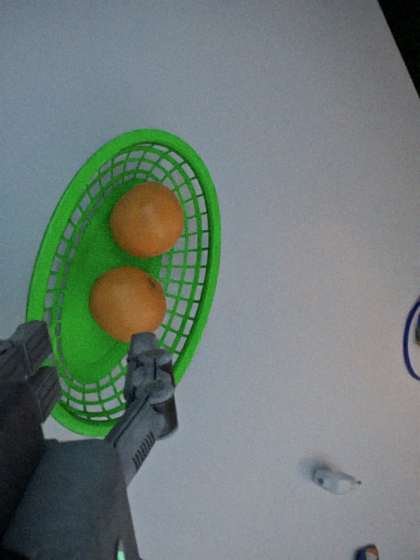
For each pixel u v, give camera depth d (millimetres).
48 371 223
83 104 343
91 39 346
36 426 108
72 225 325
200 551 423
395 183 628
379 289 608
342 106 548
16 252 315
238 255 446
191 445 414
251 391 461
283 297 488
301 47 499
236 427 449
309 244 514
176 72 396
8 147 310
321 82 522
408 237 654
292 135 493
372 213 594
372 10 585
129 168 369
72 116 338
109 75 356
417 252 671
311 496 525
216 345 430
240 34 442
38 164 323
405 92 641
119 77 362
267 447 477
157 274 379
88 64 345
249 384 459
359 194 574
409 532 671
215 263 368
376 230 600
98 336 350
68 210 290
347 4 551
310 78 510
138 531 381
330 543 550
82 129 343
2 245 309
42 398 211
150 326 317
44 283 281
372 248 595
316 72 516
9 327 313
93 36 347
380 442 616
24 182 317
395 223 630
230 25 434
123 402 369
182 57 400
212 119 422
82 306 342
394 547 645
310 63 509
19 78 314
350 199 562
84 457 109
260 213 464
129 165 369
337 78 541
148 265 375
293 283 498
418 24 920
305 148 507
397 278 636
